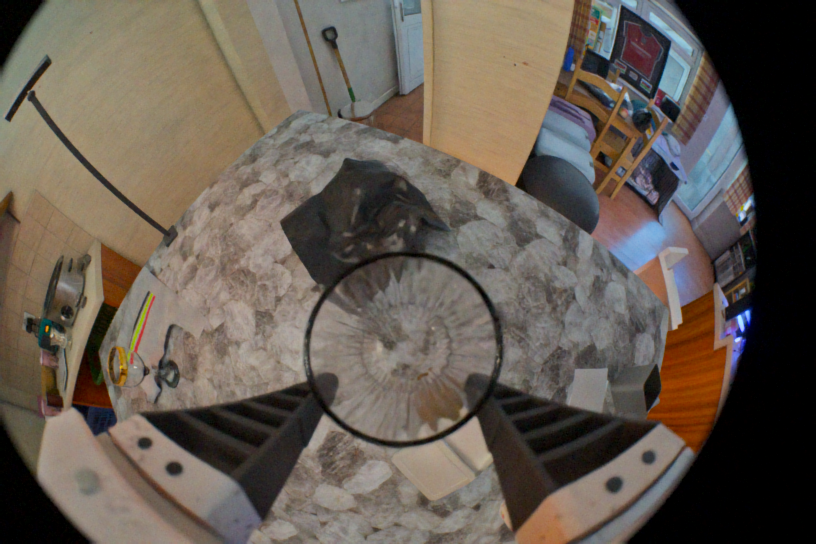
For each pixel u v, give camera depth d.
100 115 0.437
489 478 0.199
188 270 0.498
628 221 1.044
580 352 0.258
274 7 0.701
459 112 0.513
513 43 0.271
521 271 0.360
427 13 0.321
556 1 0.128
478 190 0.460
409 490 0.219
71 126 0.319
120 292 0.614
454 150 0.633
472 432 0.253
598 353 0.242
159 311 0.447
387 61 1.857
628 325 0.235
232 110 1.049
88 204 0.552
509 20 0.232
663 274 0.228
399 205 0.404
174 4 0.390
